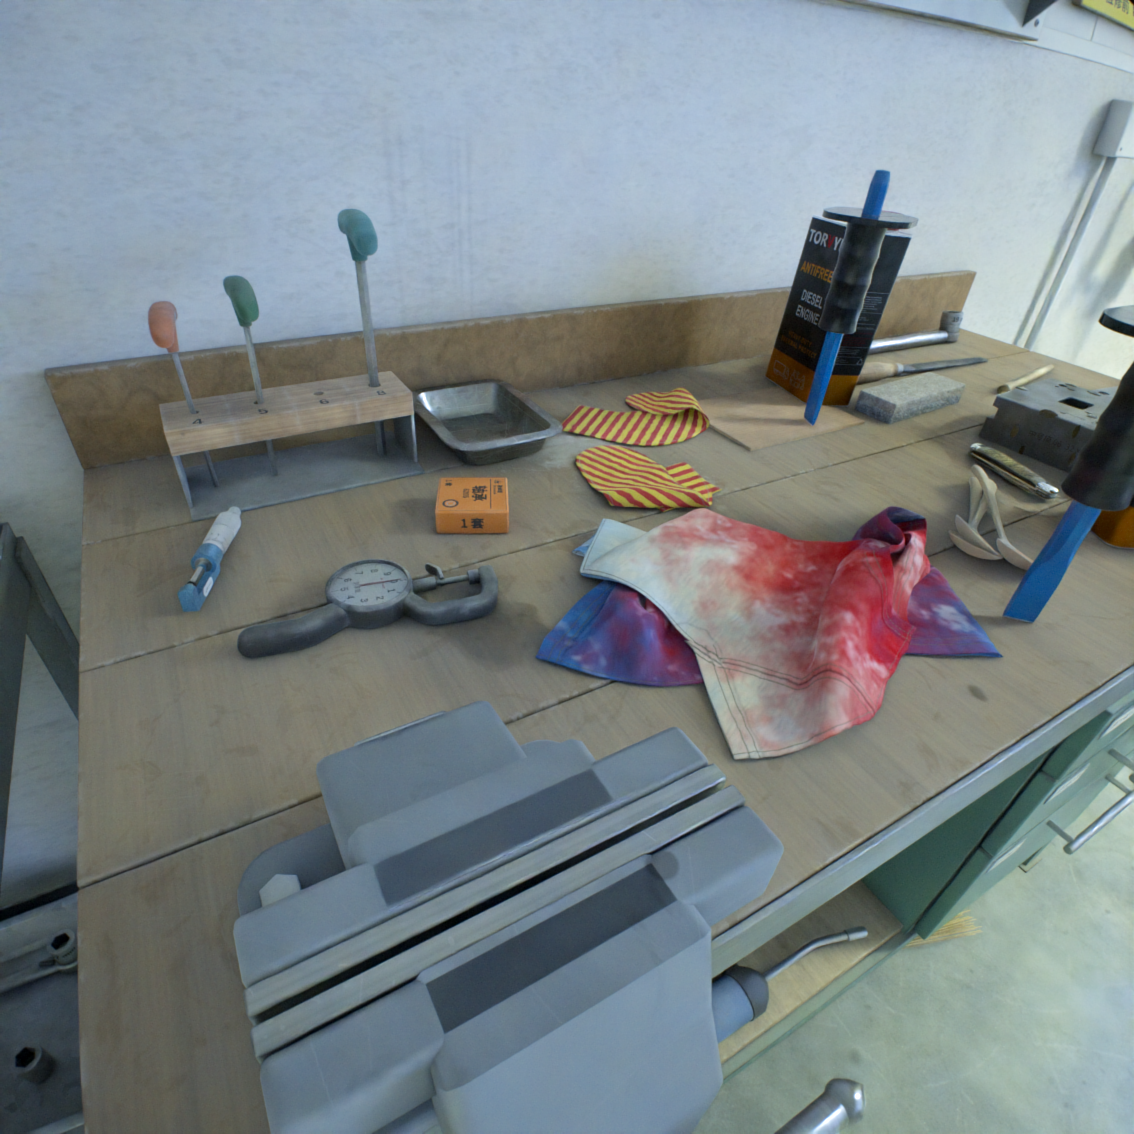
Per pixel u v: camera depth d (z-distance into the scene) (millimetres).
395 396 578
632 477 611
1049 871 1219
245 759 350
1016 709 405
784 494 613
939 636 453
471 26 571
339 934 162
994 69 889
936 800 348
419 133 598
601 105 663
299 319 635
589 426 707
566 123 657
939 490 635
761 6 686
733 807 198
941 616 471
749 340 910
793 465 662
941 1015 1015
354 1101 136
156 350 589
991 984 1054
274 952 158
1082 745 670
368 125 575
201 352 593
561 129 657
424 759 269
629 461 645
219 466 601
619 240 757
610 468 631
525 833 187
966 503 616
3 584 504
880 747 376
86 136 488
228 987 261
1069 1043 985
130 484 574
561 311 750
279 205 575
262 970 154
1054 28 900
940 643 447
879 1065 957
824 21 730
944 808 361
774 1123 897
